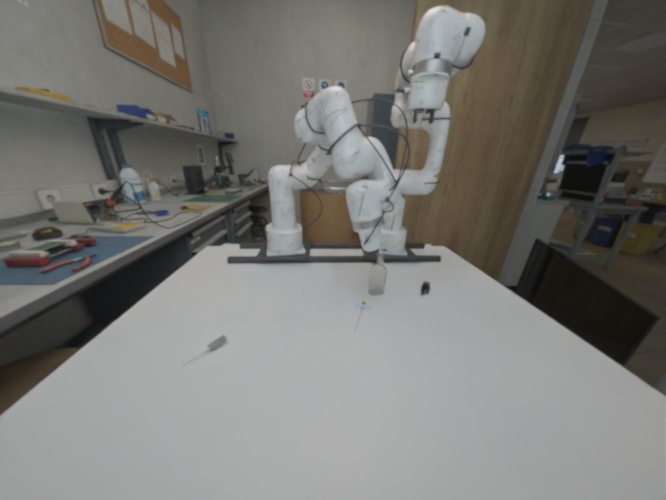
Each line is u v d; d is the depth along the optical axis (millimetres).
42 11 989
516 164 1450
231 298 547
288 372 363
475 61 1198
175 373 352
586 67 4184
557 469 254
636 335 820
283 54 2534
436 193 1470
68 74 1107
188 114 2157
